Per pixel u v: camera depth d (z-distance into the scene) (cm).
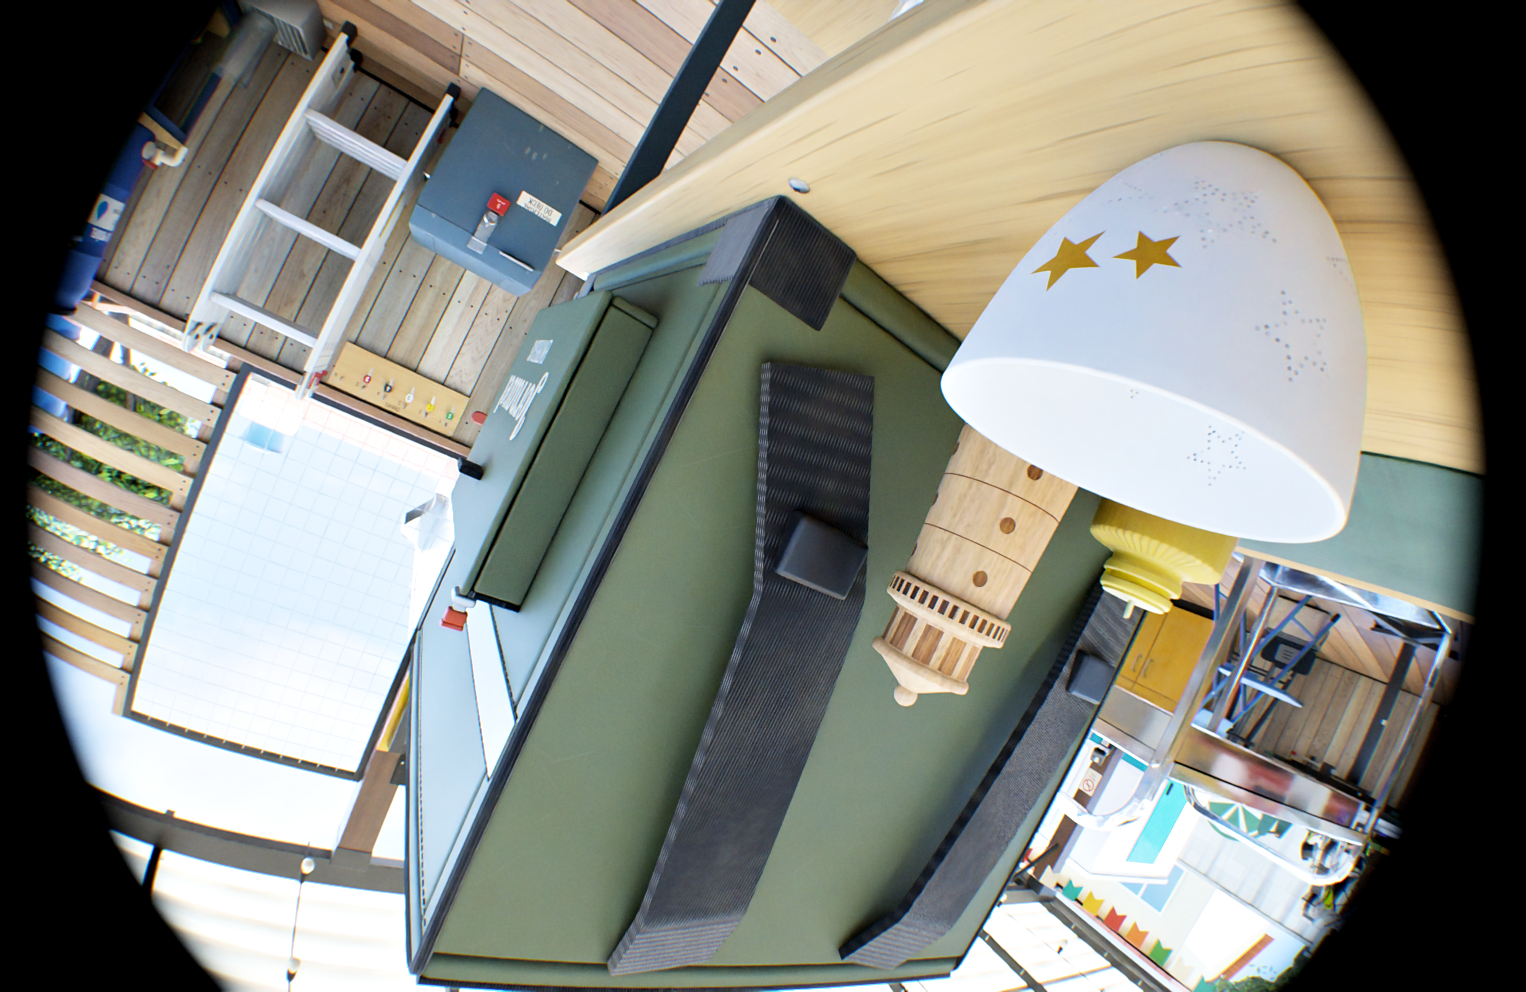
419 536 478.1
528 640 31.6
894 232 26.7
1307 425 10.5
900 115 19.1
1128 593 33.7
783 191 27.7
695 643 30.7
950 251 26.0
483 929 28.7
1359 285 15.3
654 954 31.9
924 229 25.2
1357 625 256.9
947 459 35.6
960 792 42.8
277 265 183.0
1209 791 101.4
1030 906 490.5
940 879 39.9
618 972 31.8
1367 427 21.5
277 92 171.3
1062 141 16.8
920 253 27.4
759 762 30.6
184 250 169.5
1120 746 108.5
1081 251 13.1
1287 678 391.3
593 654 28.4
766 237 27.8
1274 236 11.3
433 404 212.1
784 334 29.3
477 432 221.9
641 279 43.0
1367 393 19.6
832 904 39.5
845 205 26.4
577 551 30.8
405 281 201.4
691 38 105.4
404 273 200.7
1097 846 614.5
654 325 35.1
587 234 52.7
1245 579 97.6
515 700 29.8
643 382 33.1
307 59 172.8
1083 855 622.0
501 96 162.0
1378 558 32.1
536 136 168.9
